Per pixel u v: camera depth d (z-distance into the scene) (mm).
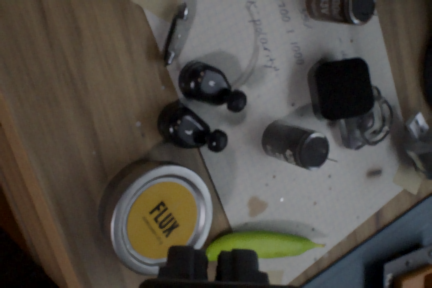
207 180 379
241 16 368
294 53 394
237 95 349
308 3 388
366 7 370
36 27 307
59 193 331
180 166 338
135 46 337
